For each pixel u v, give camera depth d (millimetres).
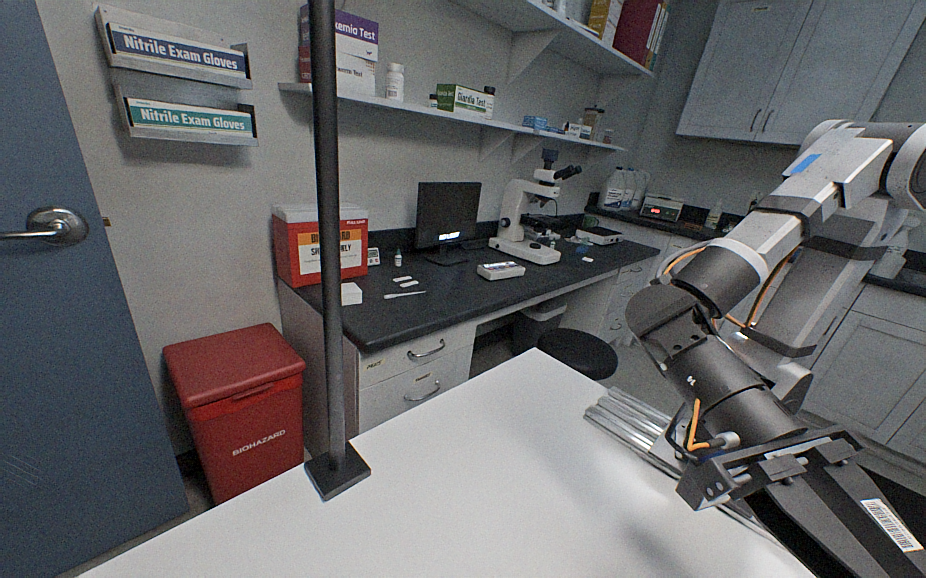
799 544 233
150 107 805
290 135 1135
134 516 1080
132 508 1067
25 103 657
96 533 1024
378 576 352
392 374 1051
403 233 1566
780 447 260
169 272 1054
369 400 1026
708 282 329
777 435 254
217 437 992
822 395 1970
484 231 1940
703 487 247
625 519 442
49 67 660
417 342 1073
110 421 942
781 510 248
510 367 710
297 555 359
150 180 948
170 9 856
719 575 396
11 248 712
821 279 393
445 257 1559
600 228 2387
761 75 2064
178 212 1014
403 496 431
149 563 336
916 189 314
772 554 426
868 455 1924
